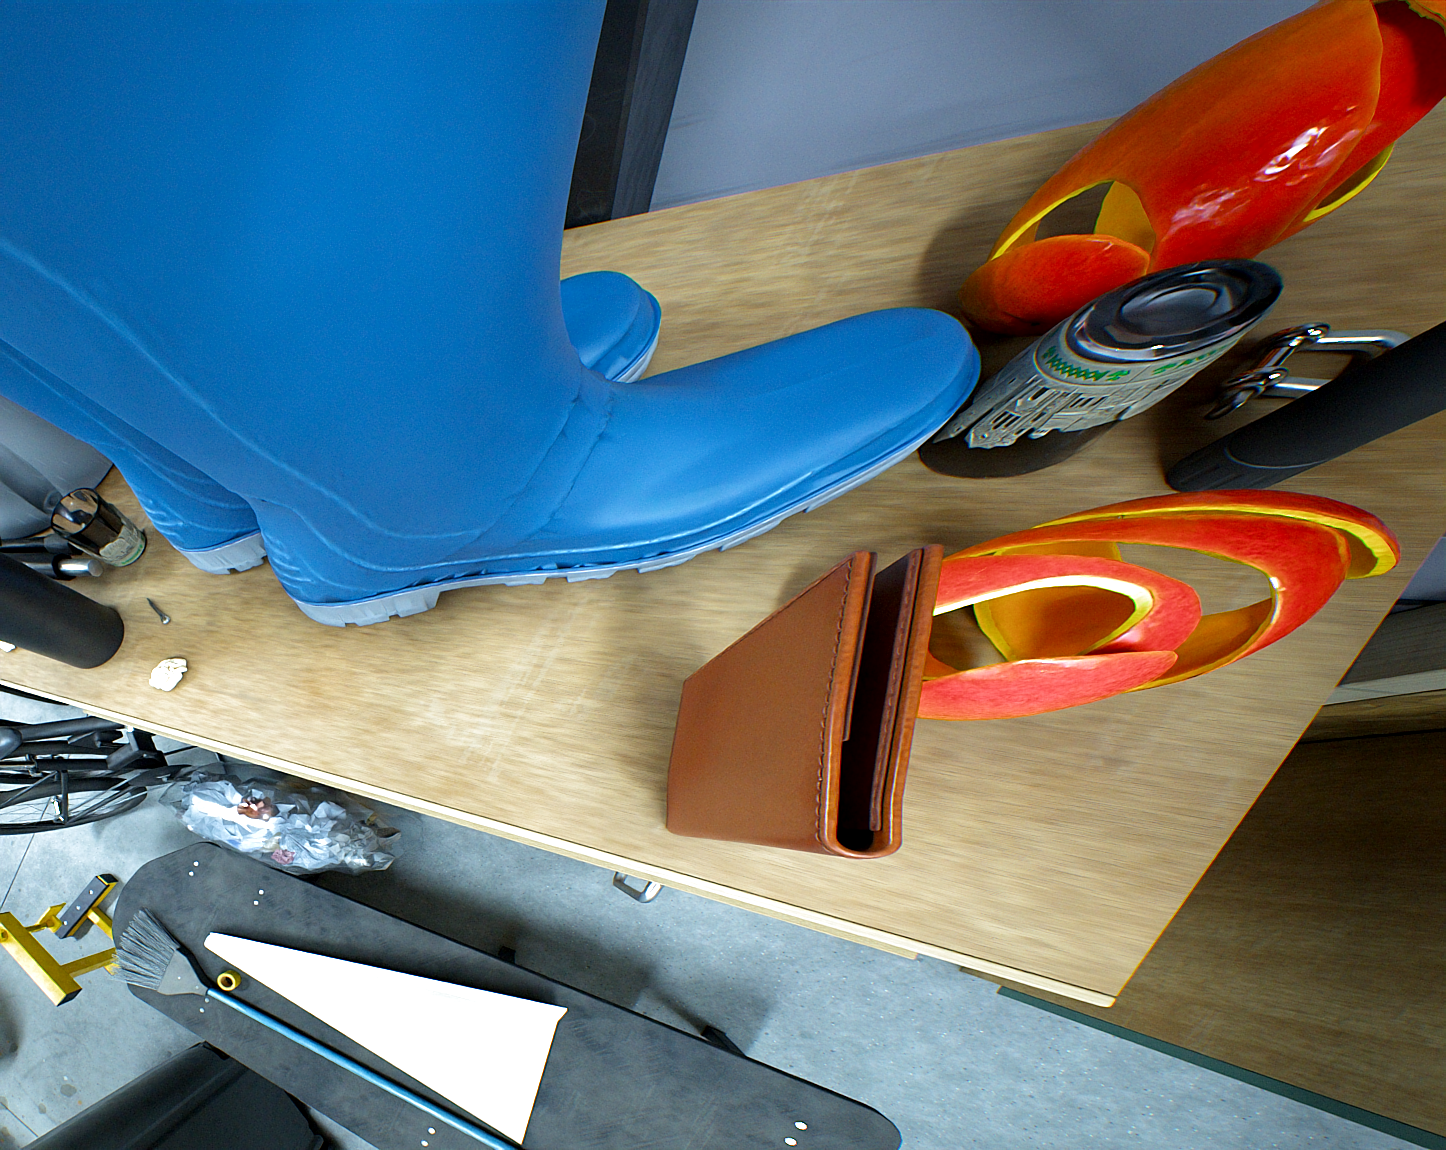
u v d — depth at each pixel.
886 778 0.117
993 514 0.204
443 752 0.287
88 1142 0.888
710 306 0.256
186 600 0.383
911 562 0.121
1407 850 0.490
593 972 1.055
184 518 0.302
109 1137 0.914
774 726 0.146
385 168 0.094
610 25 0.217
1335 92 0.136
